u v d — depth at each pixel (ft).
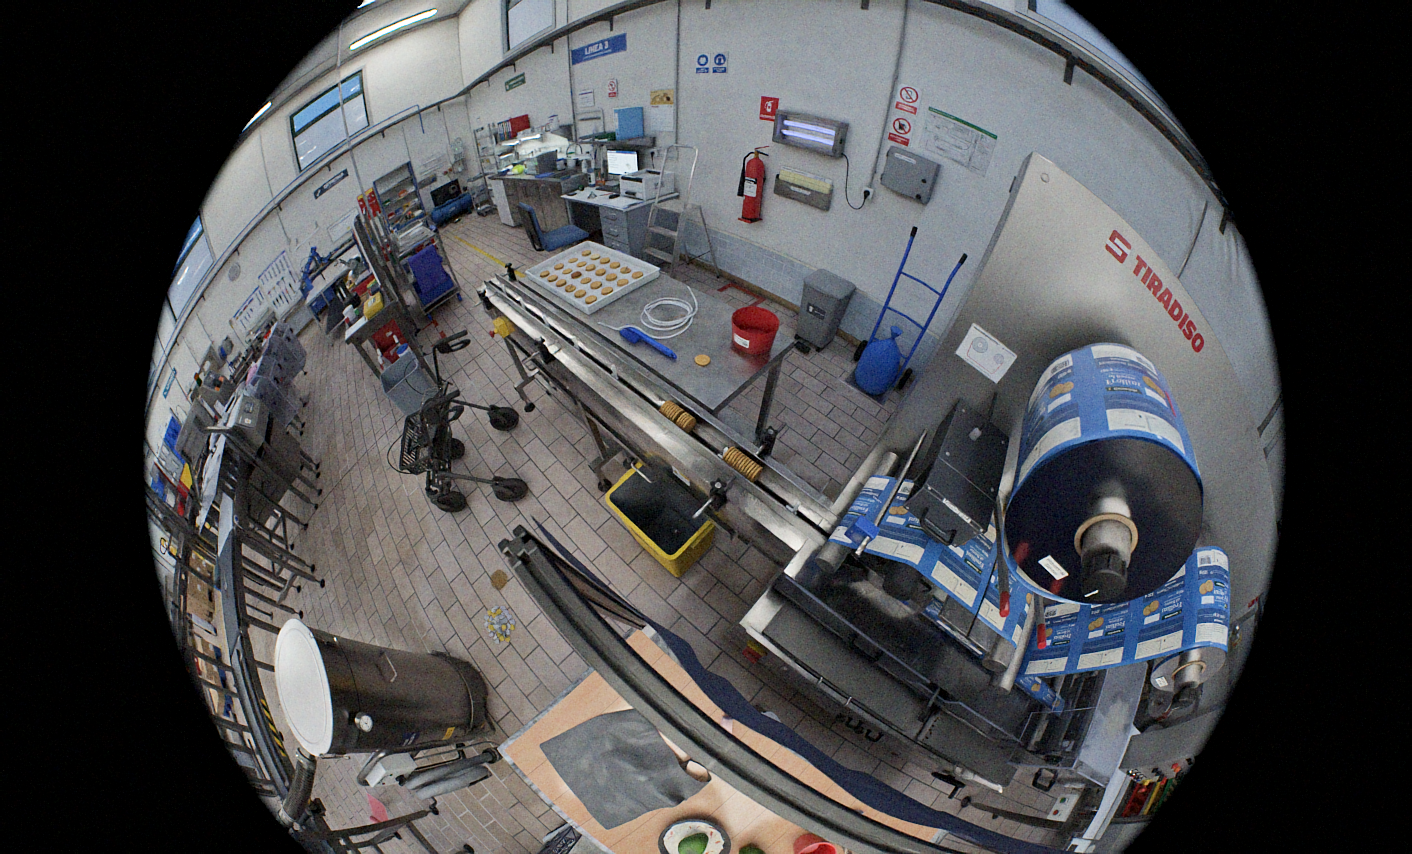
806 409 7.416
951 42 1.871
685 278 10.092
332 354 8.691
